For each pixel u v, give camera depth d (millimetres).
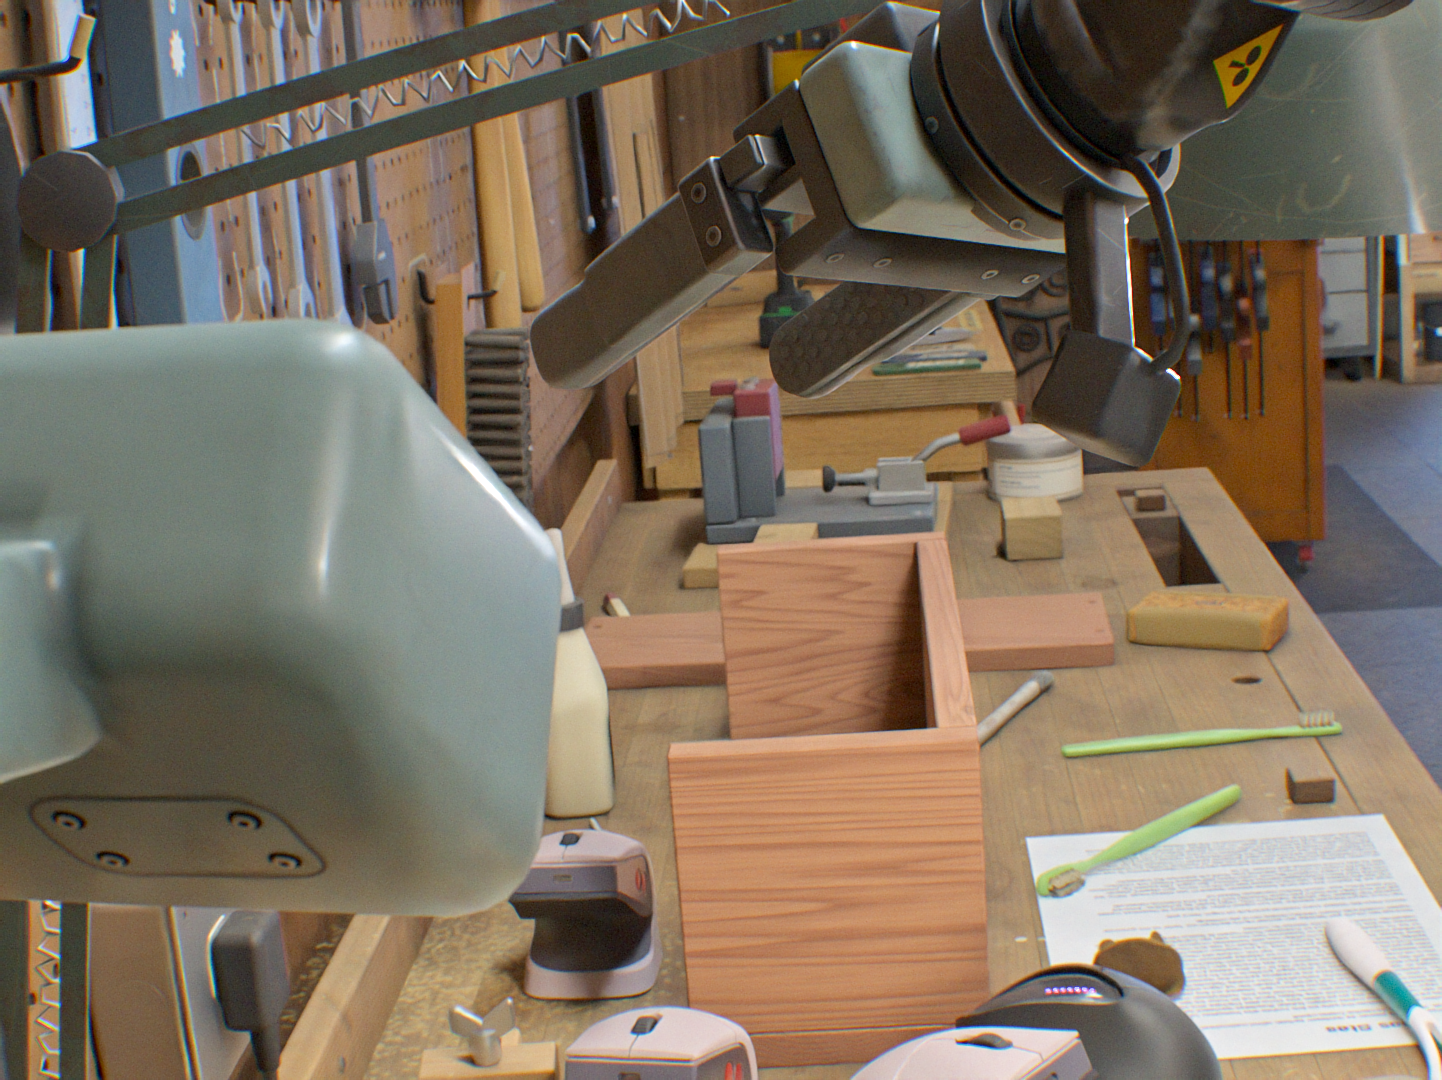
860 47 442
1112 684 1596
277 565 201
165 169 871
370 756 213
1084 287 431
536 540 252
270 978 838
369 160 1297
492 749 234
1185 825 1306
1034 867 1275
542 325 497
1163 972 1085
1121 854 1269
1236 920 1178
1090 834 1317
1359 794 1343
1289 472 5138
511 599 242
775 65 3723
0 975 651
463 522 228
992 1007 983
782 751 1023
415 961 1213
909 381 2919
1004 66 427
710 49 626
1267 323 4873
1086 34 422
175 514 205
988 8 432
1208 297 4928
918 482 2042
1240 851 1270
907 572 1394
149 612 203
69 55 686
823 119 445
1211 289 4951
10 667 198
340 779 216
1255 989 1094
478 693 231
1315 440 5105
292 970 1187
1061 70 426
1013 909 1221
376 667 206
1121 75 422
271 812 223
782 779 1026
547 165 2175
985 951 1040
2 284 721
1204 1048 977
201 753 216
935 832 1028
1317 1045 1029
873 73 441
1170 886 1230
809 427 2951
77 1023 657
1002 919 1210
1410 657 4496
